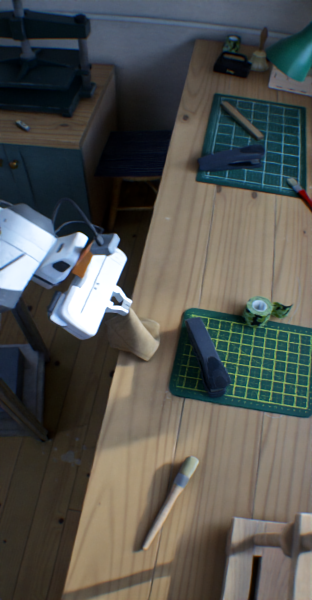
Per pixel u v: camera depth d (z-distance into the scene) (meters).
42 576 1.493
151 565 0.764
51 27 1.401
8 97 1.611
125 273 2.153
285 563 0.729
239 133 1.342
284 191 1.220
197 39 1.641
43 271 0.761
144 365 0.964
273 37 1.591
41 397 1.700
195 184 1.231
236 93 1.456
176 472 0.852
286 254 1.115
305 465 0.857
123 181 2.457
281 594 0.702
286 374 0.952
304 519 0.528
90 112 1.636
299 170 1.265
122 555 0.772
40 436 1.660
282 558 0.733
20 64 1.575
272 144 1.320
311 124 1.382
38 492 1.649
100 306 0.813
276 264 1.099
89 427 1.783
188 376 0.949
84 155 1.652
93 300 0.809
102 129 1.842
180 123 1.365
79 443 1.749
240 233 1.146
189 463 0.834
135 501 0.823
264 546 0.703
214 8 1.530
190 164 1.271
